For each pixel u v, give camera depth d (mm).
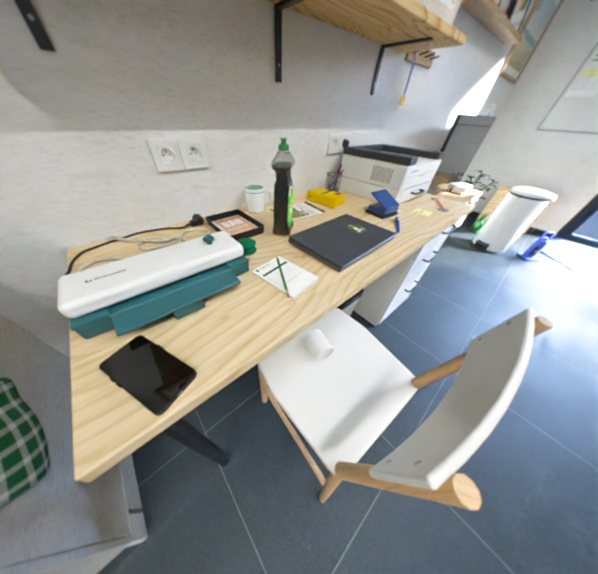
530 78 2111
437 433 263
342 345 698
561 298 1620
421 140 1542
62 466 500
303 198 993
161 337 371
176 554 628
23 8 361
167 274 401
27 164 459
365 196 1023
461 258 2026
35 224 516
